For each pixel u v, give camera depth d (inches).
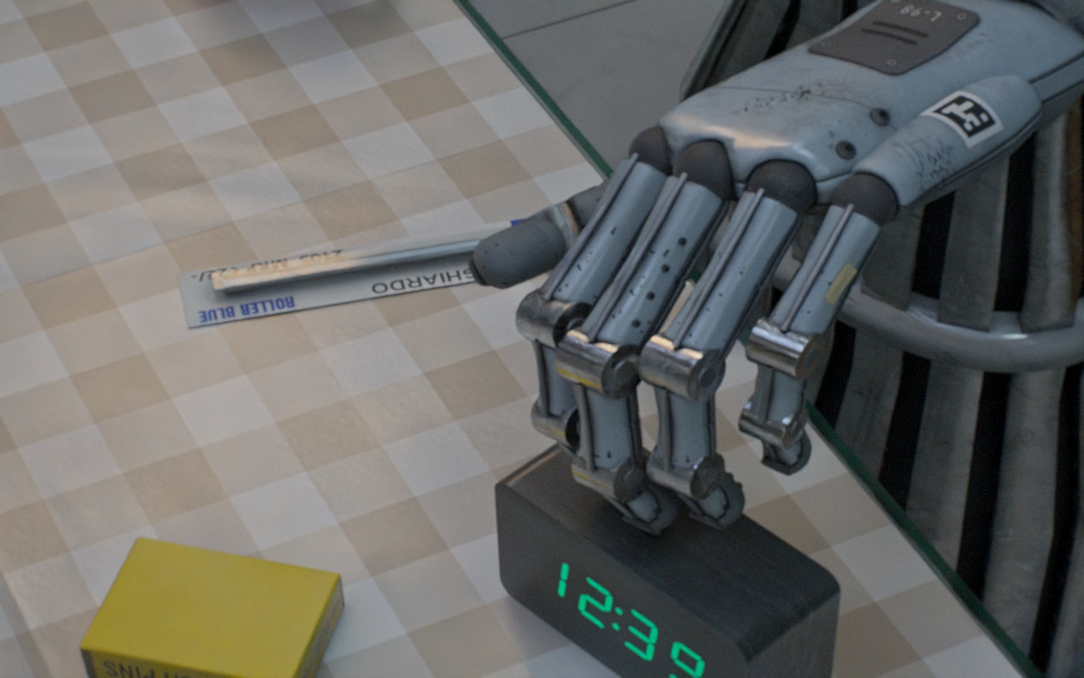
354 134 38.10
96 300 35.47
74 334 34.97
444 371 34.32
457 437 33.40
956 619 30.99
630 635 29.57
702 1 96.49
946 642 30.73
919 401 53.68
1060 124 48.03
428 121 38.30
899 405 53.94
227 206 36.92
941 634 30.82
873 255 50.57
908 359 53.37
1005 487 53.56
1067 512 55.65
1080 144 48.31
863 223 26.63
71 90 39.00
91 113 38.57
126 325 35.09
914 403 53.75
